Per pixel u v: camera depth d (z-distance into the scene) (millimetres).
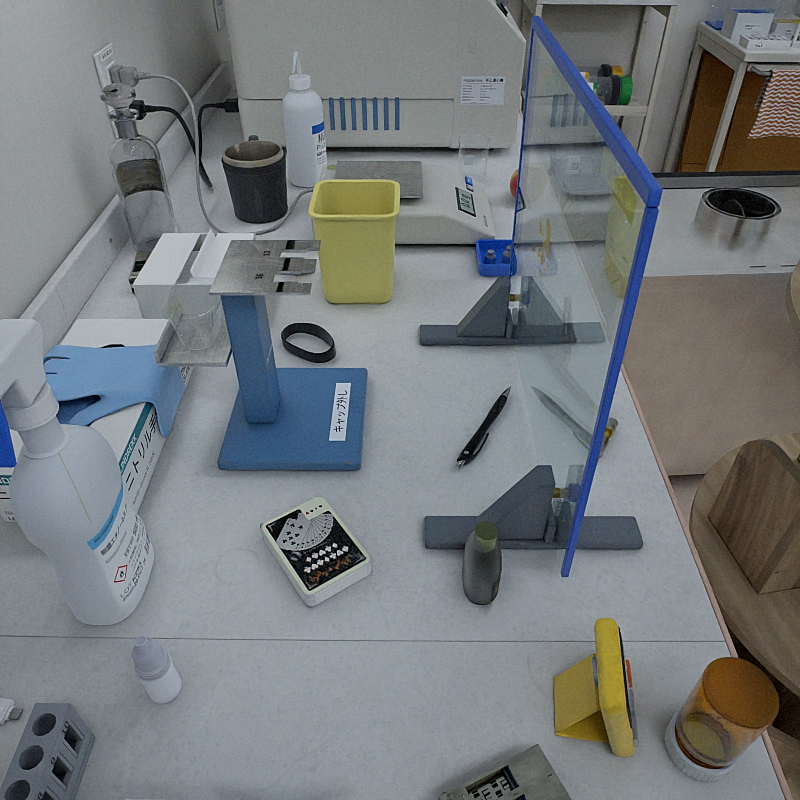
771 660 671
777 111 2103
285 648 508
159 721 466
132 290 889
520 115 1446
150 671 448
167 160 1173
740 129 2561
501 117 1212
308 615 530
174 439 682
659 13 2379
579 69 2509
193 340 626
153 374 653
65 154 859
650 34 2426
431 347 800
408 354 790
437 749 452
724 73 2453
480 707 474
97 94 946
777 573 700
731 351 1477
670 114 2615
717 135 2249
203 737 458
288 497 623
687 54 2469
